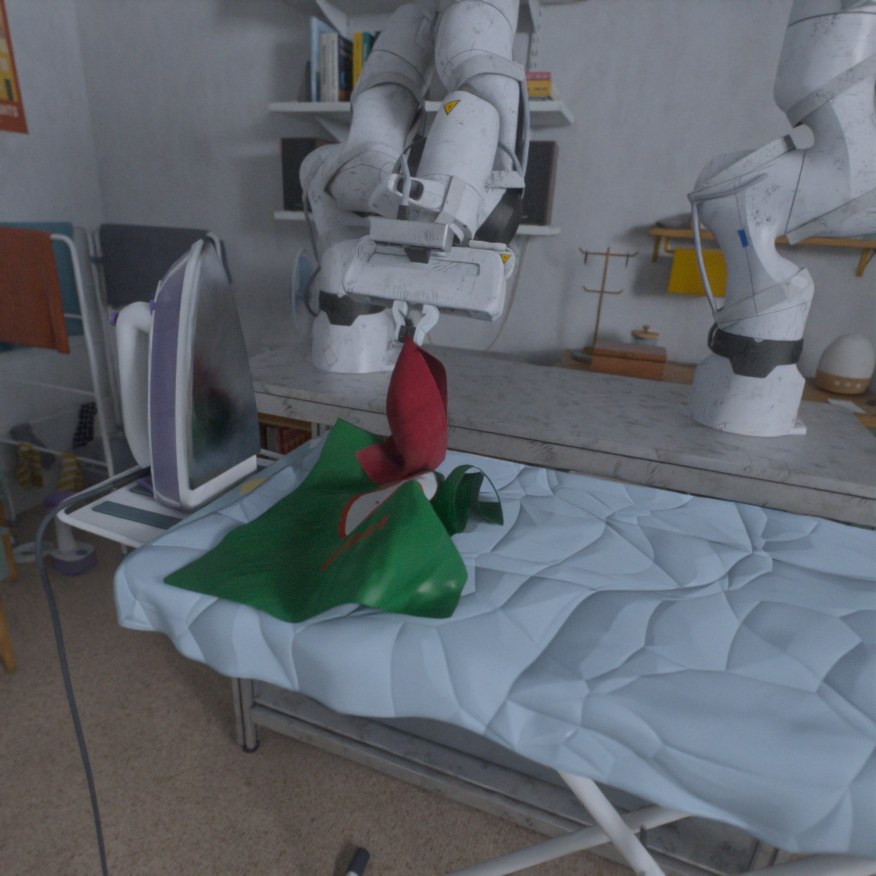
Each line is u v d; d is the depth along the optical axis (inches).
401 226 24.93
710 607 19.81
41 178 85.47
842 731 14.98
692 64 63.57
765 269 31.38
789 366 33.13
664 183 68.11
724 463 30.01
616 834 25.70
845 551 23.71
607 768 15.21
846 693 16.41
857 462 30.74
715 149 65.39
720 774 14.28
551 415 35.51
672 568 21.94
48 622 67.56
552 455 33.25
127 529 24.43
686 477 31.00
